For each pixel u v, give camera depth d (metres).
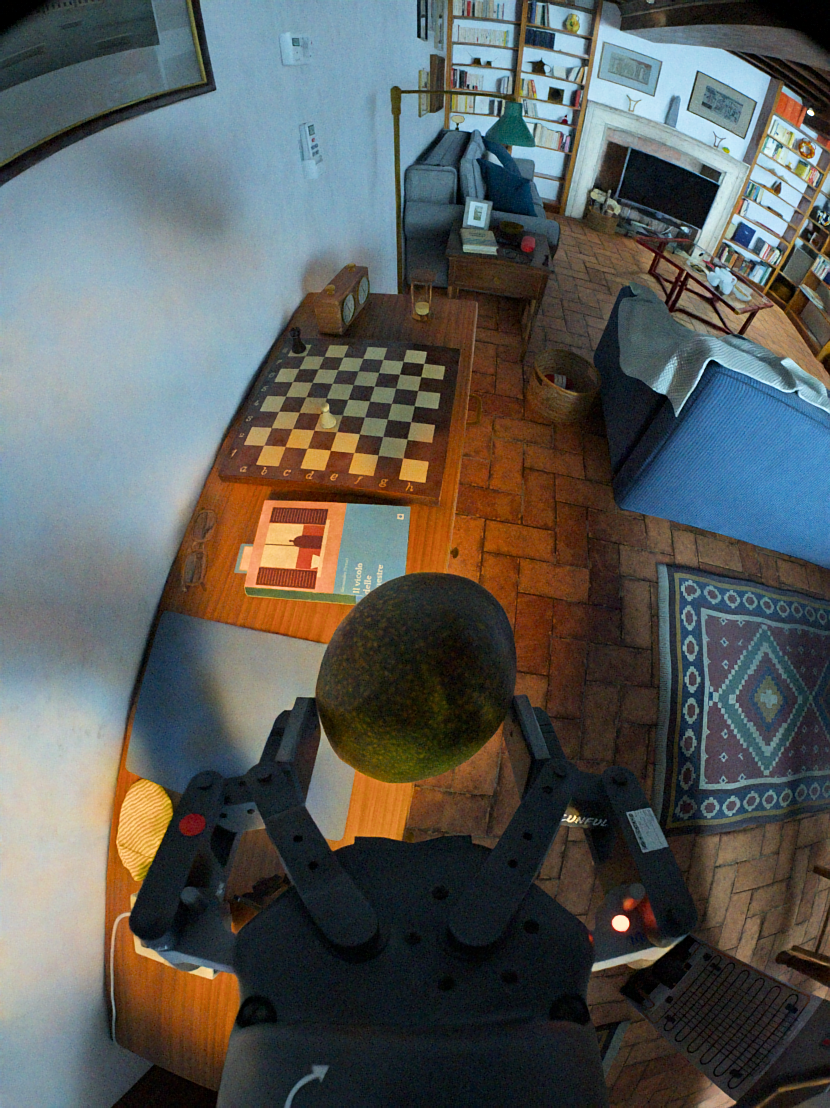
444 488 0.618
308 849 0.085
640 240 1.930
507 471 1.585
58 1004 0.221
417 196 1.486
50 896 0.291
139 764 0.470
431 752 0.125
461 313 0.790
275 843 0.086
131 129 0.195
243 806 0.108
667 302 2.101
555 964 0.059
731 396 0.808
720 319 2.180
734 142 1.321
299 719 0.140
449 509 0.605
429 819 1.149
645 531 1.491
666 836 1.073
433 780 1.193
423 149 1.632
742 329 1.957
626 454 1.369
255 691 0.510
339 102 0.571
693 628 1.336
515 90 1.626
